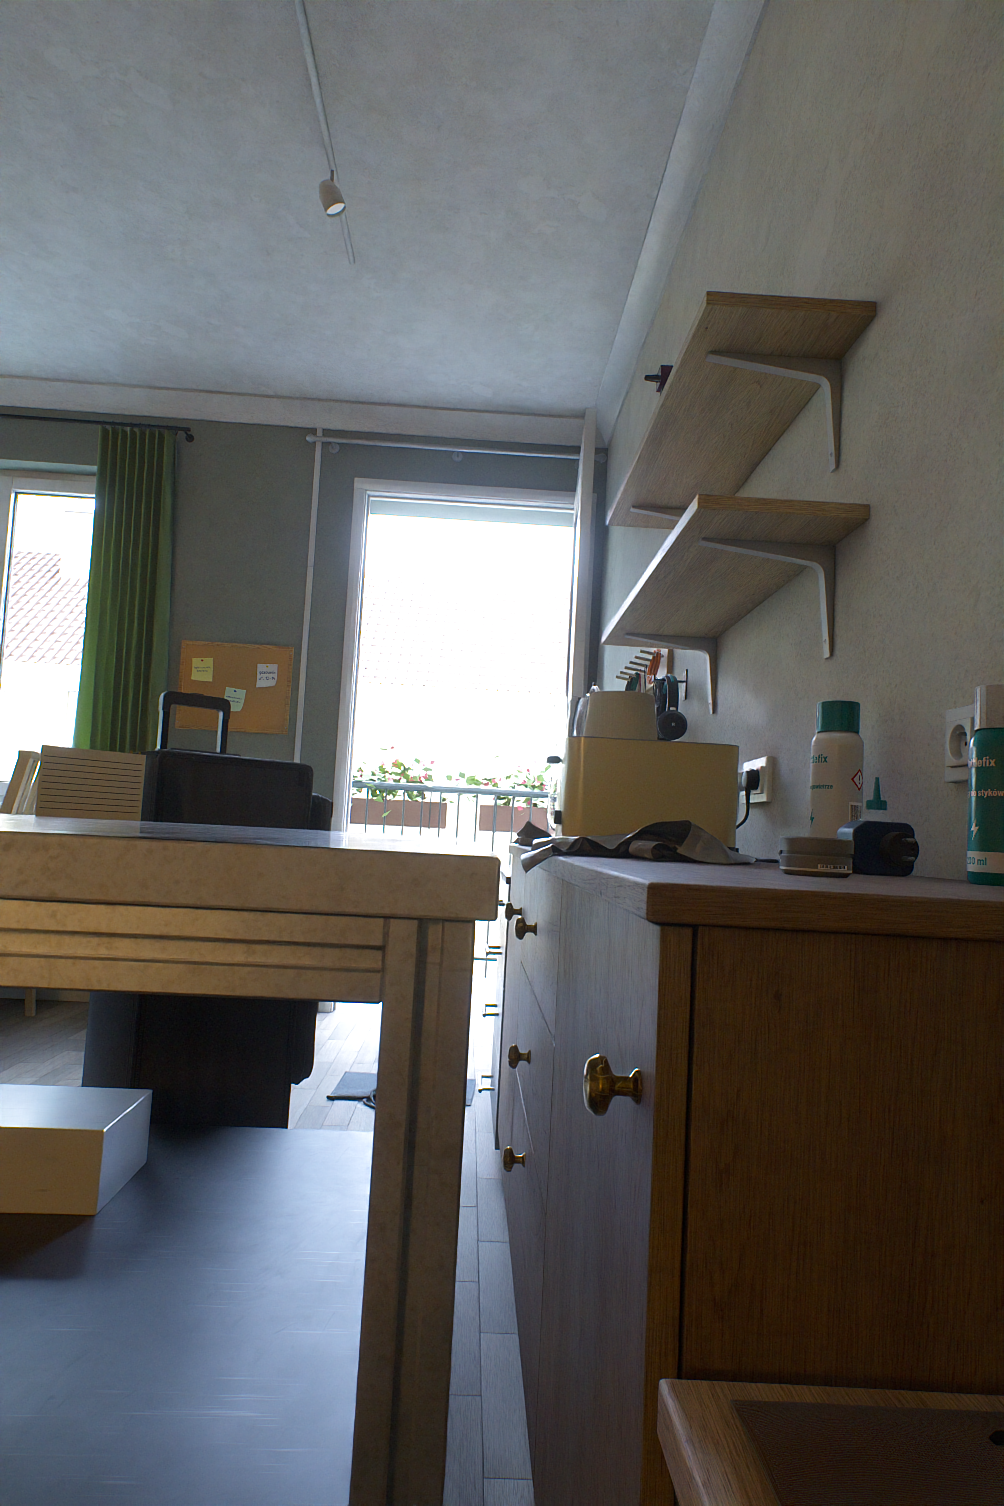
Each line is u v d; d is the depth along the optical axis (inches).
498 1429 52.30
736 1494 15.33
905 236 51.33
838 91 63.31
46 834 17.29
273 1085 82.20
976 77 44.78
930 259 48.18
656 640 85.91
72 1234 52.60
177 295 139.24
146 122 105.39
